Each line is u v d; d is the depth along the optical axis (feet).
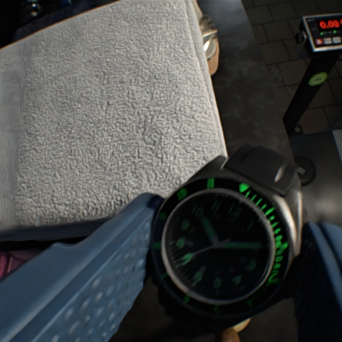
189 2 0.770
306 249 0.207
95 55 0.750
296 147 3.643
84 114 0.698
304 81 2.527
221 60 1.507
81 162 0.663
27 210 0.670
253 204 0.196
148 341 1.195
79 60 0.760
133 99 0.672
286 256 0.183
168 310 0.257
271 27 5.448
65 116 0.713
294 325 1.066
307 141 3.626
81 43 0.783
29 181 0.689
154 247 0.228
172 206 0.225
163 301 0.264
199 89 0.636
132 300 0.208
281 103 4.937
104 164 0.645
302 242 0.230
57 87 0.751
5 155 0.742
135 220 0.216
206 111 0.617
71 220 0.668
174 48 0.687
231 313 0.192
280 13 5.497
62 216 0.656
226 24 1.572
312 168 3.432
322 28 1.788
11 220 0.690
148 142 0.631
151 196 0.264
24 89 0.793
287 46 5.231
